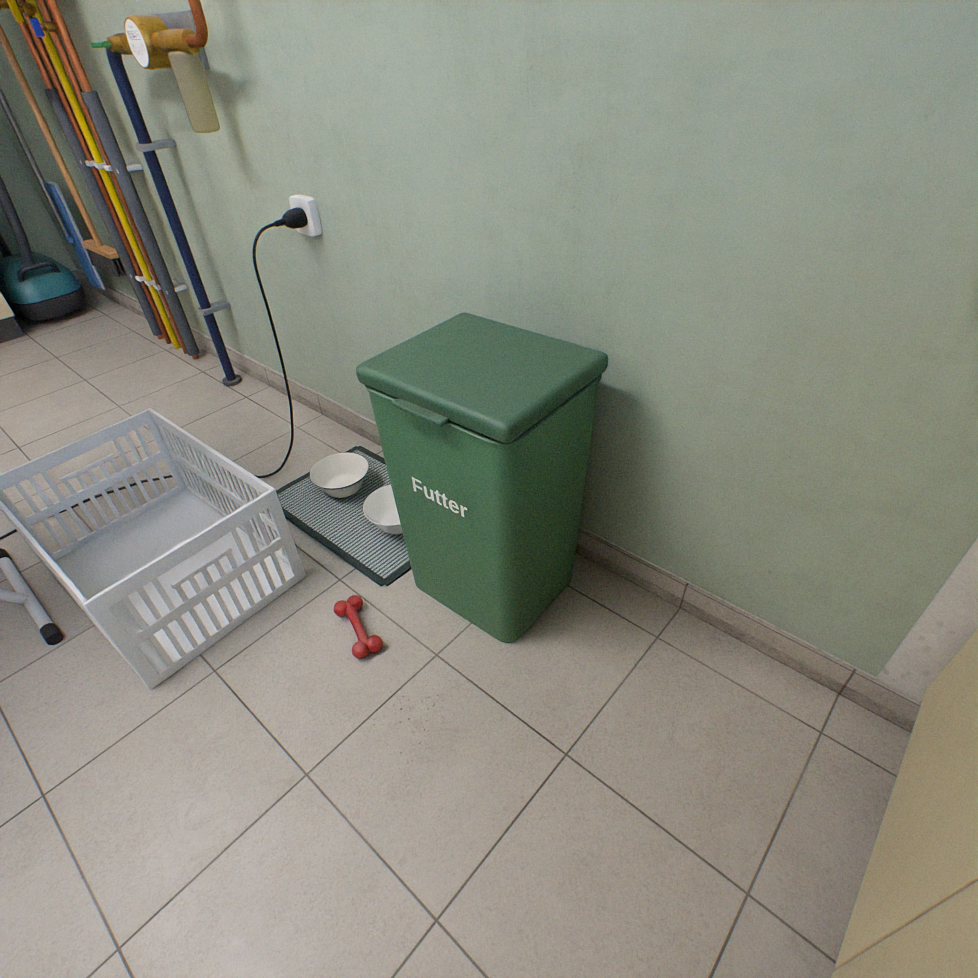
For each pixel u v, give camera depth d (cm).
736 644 107.6
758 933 73.9
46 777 93.6
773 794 86.8
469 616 112.5
